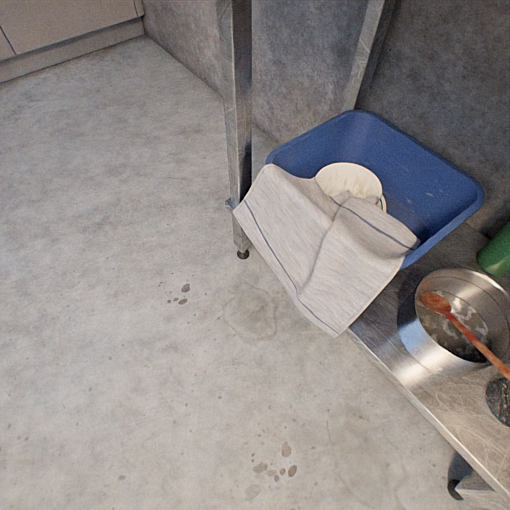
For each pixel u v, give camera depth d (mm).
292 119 1177
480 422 590
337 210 723
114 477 746
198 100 1465
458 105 719
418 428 801
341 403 829
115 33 1668
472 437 578
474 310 695
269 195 716
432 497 731
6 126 1365
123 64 1609
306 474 751
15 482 740
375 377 861
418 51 726
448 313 644
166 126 1372
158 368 869
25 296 973
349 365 877
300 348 899
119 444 779
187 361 879
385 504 724
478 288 660
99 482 741
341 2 807
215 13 1209
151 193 1183
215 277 1010
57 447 775
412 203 817
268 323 935
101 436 787
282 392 841
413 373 633
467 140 742
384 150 812
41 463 759
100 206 1150
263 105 1268
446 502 726
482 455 564
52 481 741
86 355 886
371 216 697
